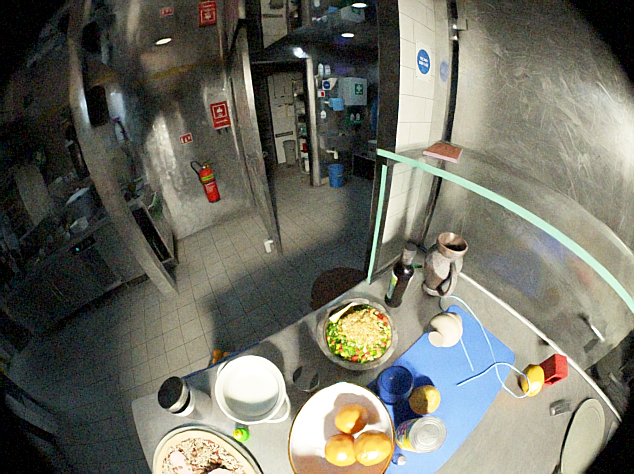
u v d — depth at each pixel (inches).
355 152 136.80
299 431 11.81
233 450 10.91
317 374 13.63
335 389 14.21
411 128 26.79
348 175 147.02
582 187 11.13
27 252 33.71
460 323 16.41
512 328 17.51
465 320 19.78
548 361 11.27
